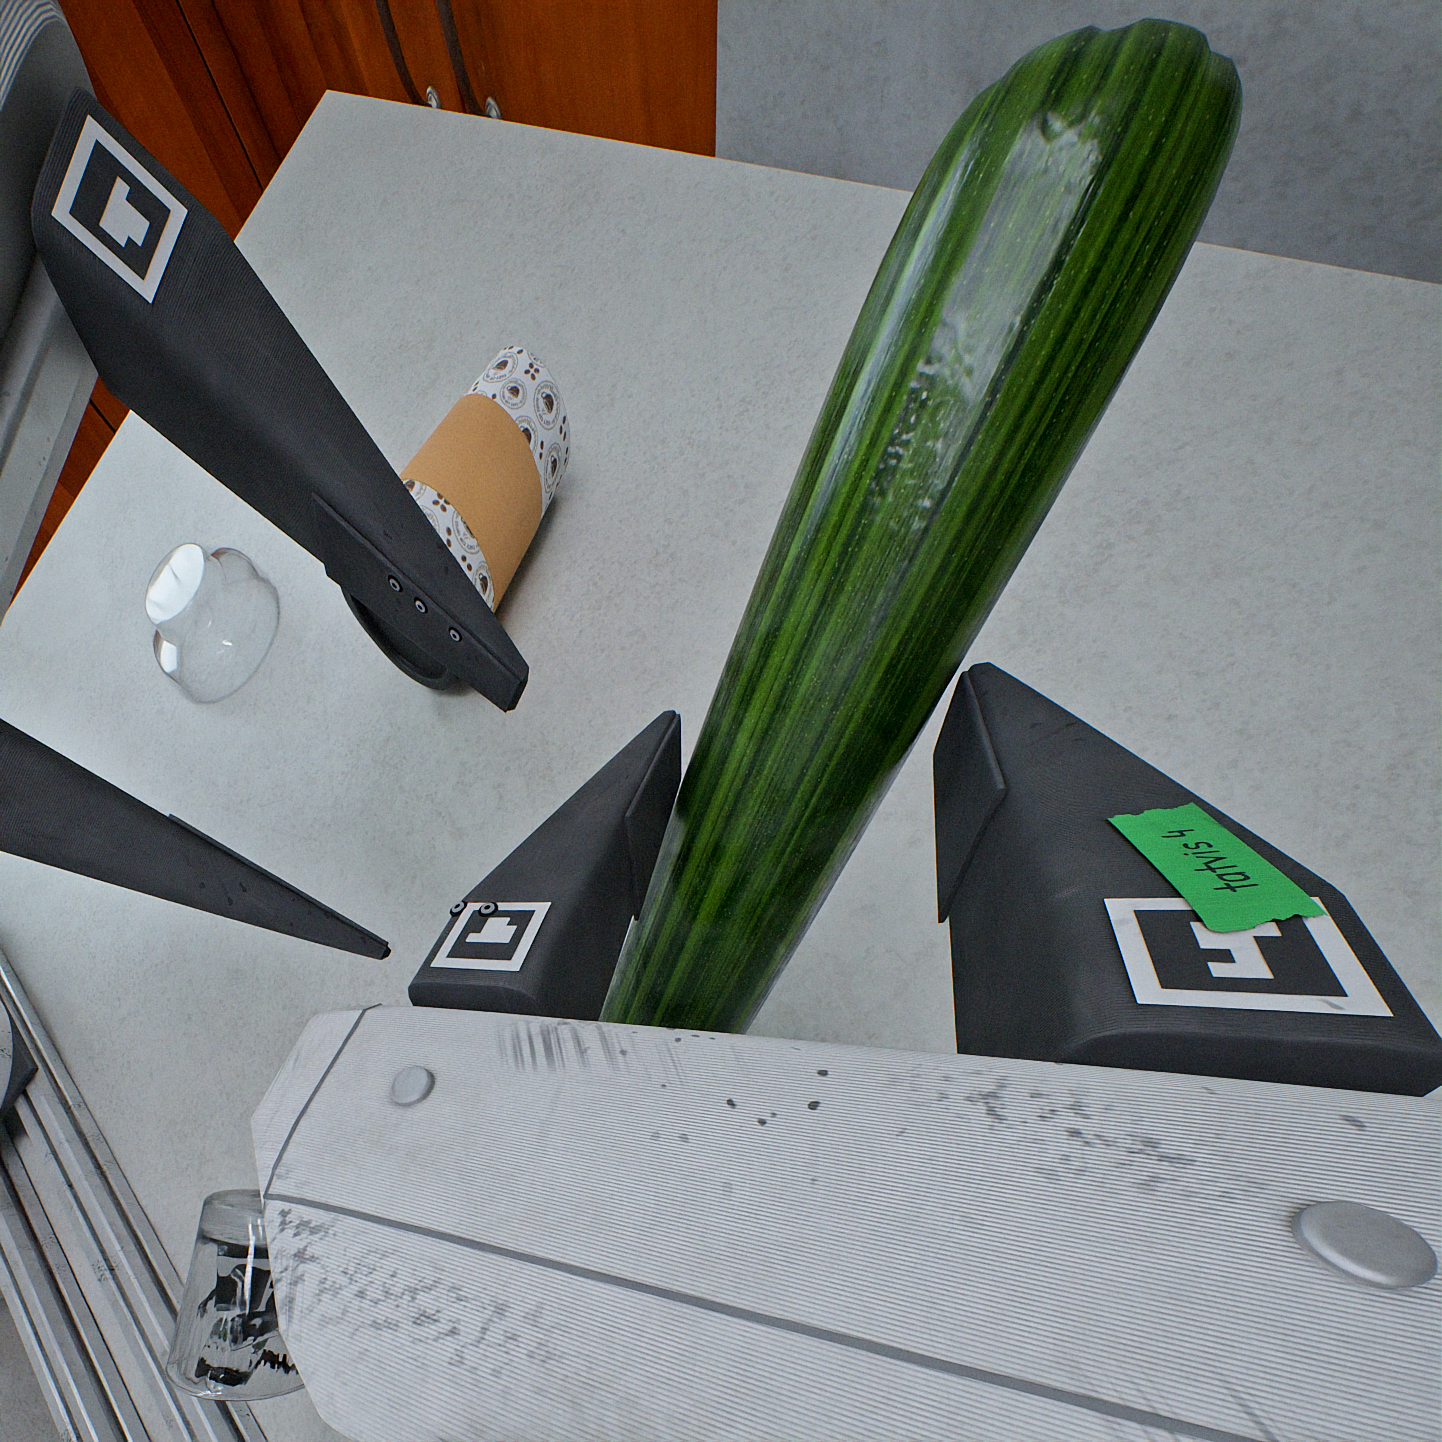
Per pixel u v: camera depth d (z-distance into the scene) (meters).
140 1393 0.375
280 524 0.122
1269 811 0.211
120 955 0.439
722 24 0.339
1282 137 0.245
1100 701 0.233
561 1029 0.063
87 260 0.089
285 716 0.406
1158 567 0.232
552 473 0.314
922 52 0.295
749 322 0.312
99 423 0.818
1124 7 0.249
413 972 0.339
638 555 0.319
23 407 0.099
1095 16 0.255
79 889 0.468
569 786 0.317
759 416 0.303
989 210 0.068
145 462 0.512
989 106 0.067
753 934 0.131
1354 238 0.249
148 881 0.116
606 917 0.098
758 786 0.113
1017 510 0.083
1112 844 0.062
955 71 0.292
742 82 0.351
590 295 0.354
